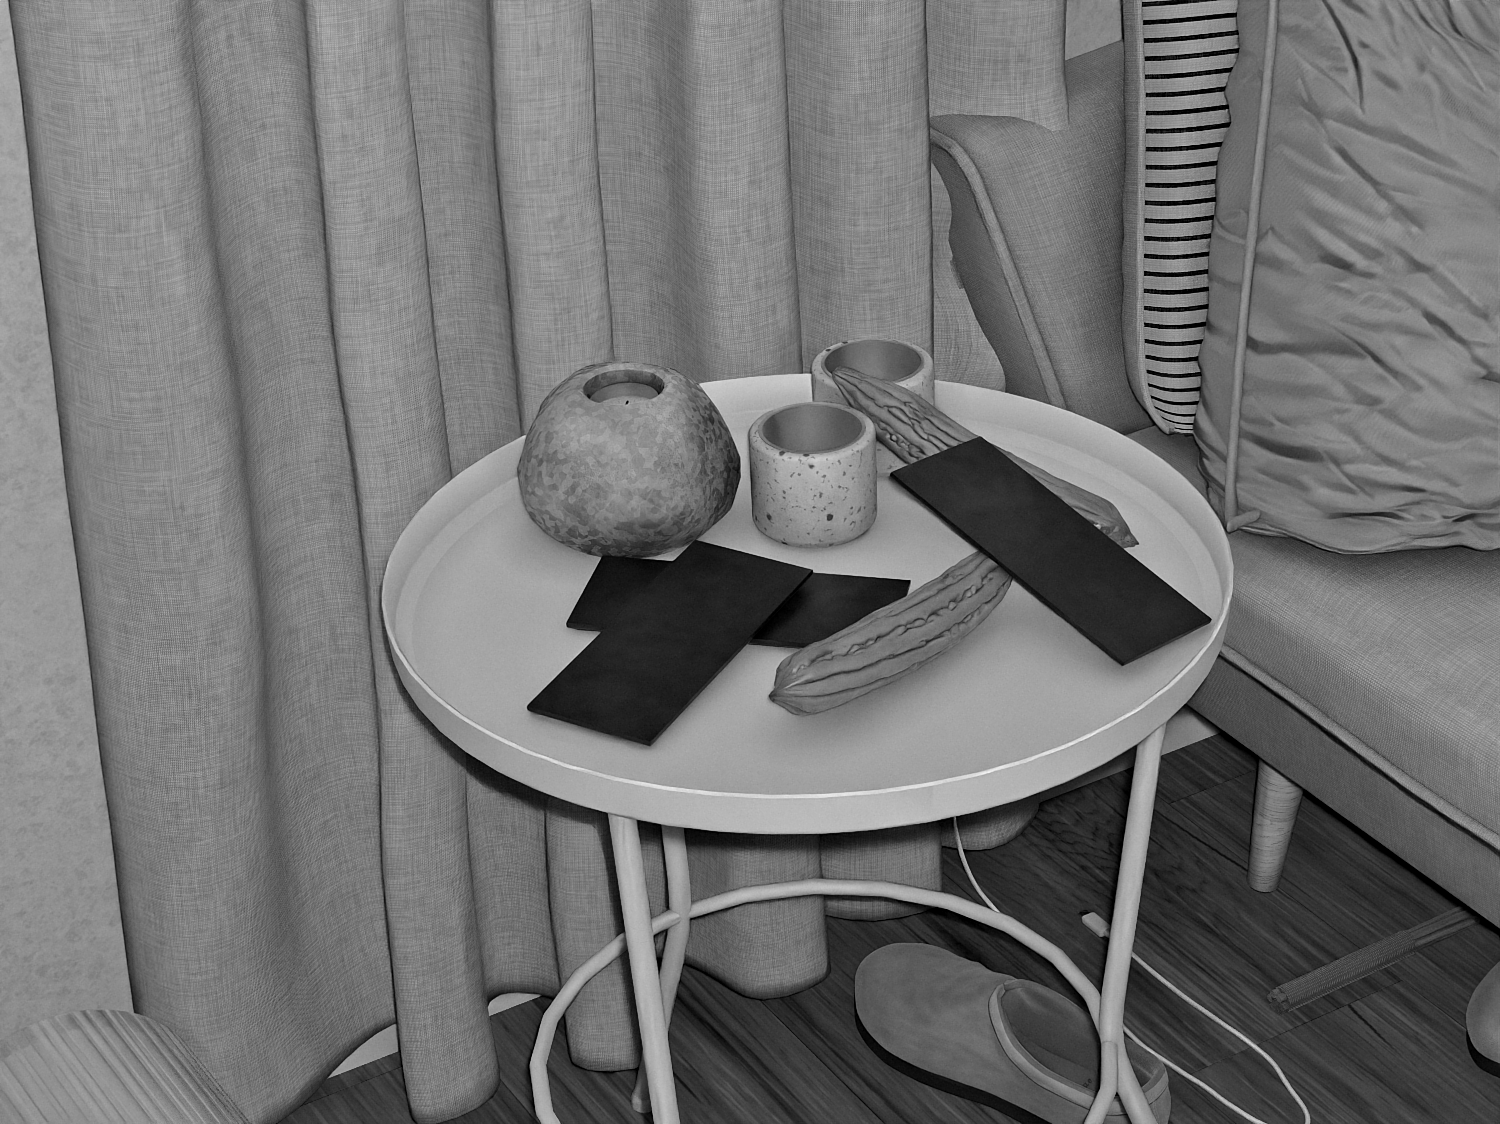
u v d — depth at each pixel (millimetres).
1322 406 1841
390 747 1914
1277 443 1874
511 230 1806
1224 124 1955
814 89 1918
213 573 1849
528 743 1581
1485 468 1806
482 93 1836
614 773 1554
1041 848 2360
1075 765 1523
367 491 1829
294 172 1842
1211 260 1915
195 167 1734
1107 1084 1799
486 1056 2058
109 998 2045
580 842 2008
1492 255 1766
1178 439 2028
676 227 1900
